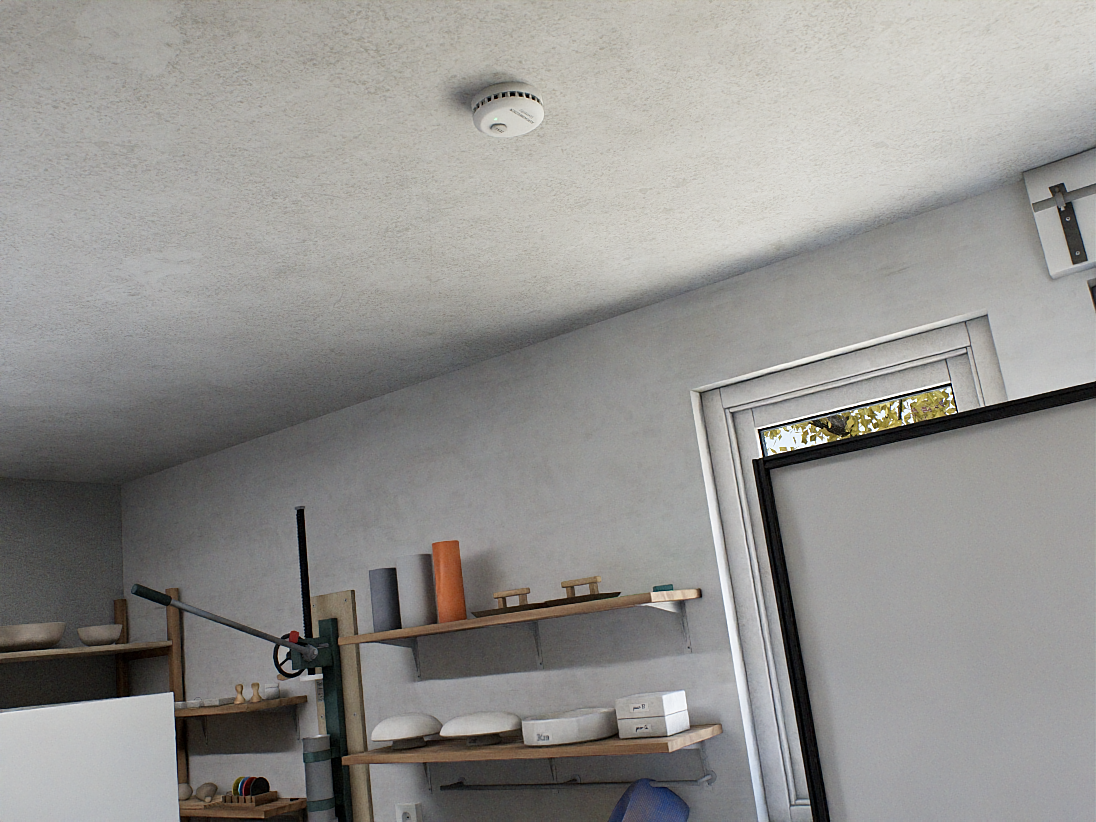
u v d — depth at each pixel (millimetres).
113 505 3815
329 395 2962
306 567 2986
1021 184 2000
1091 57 1539
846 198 1986
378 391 2988
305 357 2567
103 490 3795
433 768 2736
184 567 3543
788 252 2252
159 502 3688
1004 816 1279
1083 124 1775
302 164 1575
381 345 2550
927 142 1776
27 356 2283
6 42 1177
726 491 2372
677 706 2185
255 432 3300
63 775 1925
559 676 2525
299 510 3023
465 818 2648
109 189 1569
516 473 2690
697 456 2369
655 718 2145
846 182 1908
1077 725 1241
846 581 1449
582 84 1449
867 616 1424
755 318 2323
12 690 3323
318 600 3072
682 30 1344
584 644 2493
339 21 1231
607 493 2508
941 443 1390
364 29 1253
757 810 2171
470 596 2733
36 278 1864
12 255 1753
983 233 2035
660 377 2458
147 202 1629
